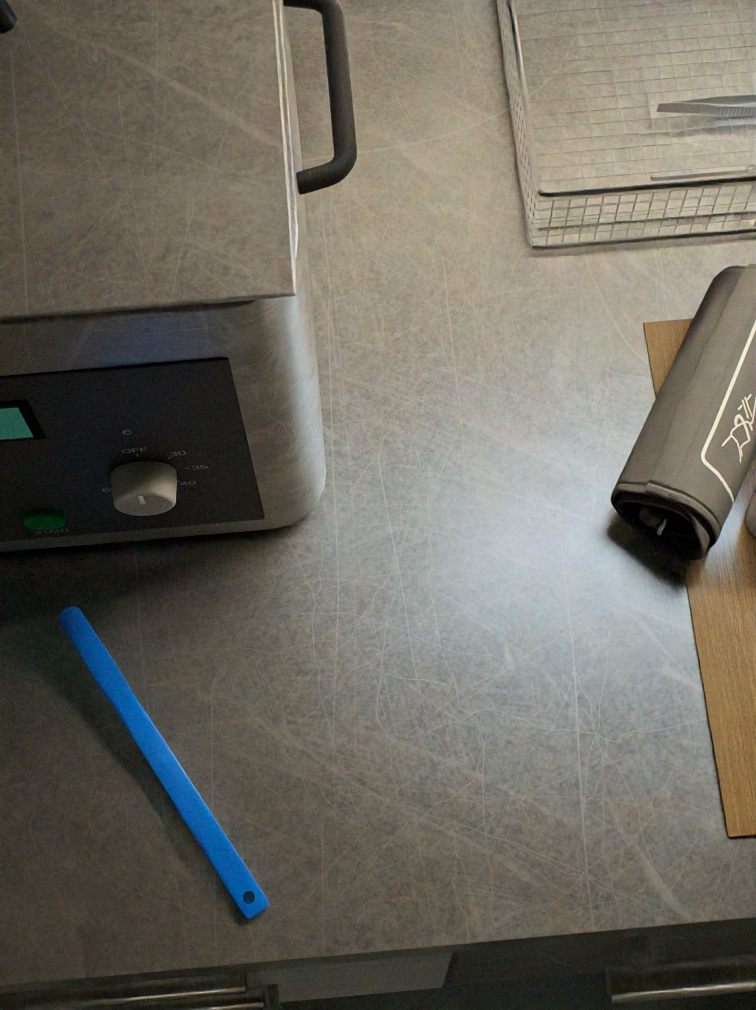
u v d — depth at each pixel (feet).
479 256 2.933
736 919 2.495
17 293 1.955
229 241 1.978
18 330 1.961
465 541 2.729
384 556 2.721
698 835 2.541
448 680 2.639
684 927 2.541
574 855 2.532
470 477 2.772
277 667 2.652
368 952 2.483
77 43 2.091
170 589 2.704
